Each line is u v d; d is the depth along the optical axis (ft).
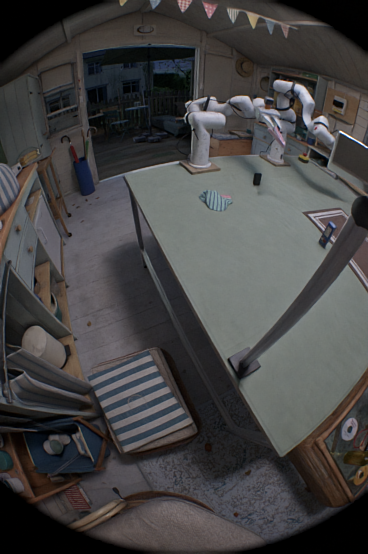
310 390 1.272
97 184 7.923
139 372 2.343
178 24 3.328
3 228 1.825
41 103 3.897
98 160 9.873
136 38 3.468
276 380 1.359
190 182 3.048
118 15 2.173
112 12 1.798
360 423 2.452
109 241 5.707
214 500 1.880
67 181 7.171
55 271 4.124
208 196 2.645
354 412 2.690
